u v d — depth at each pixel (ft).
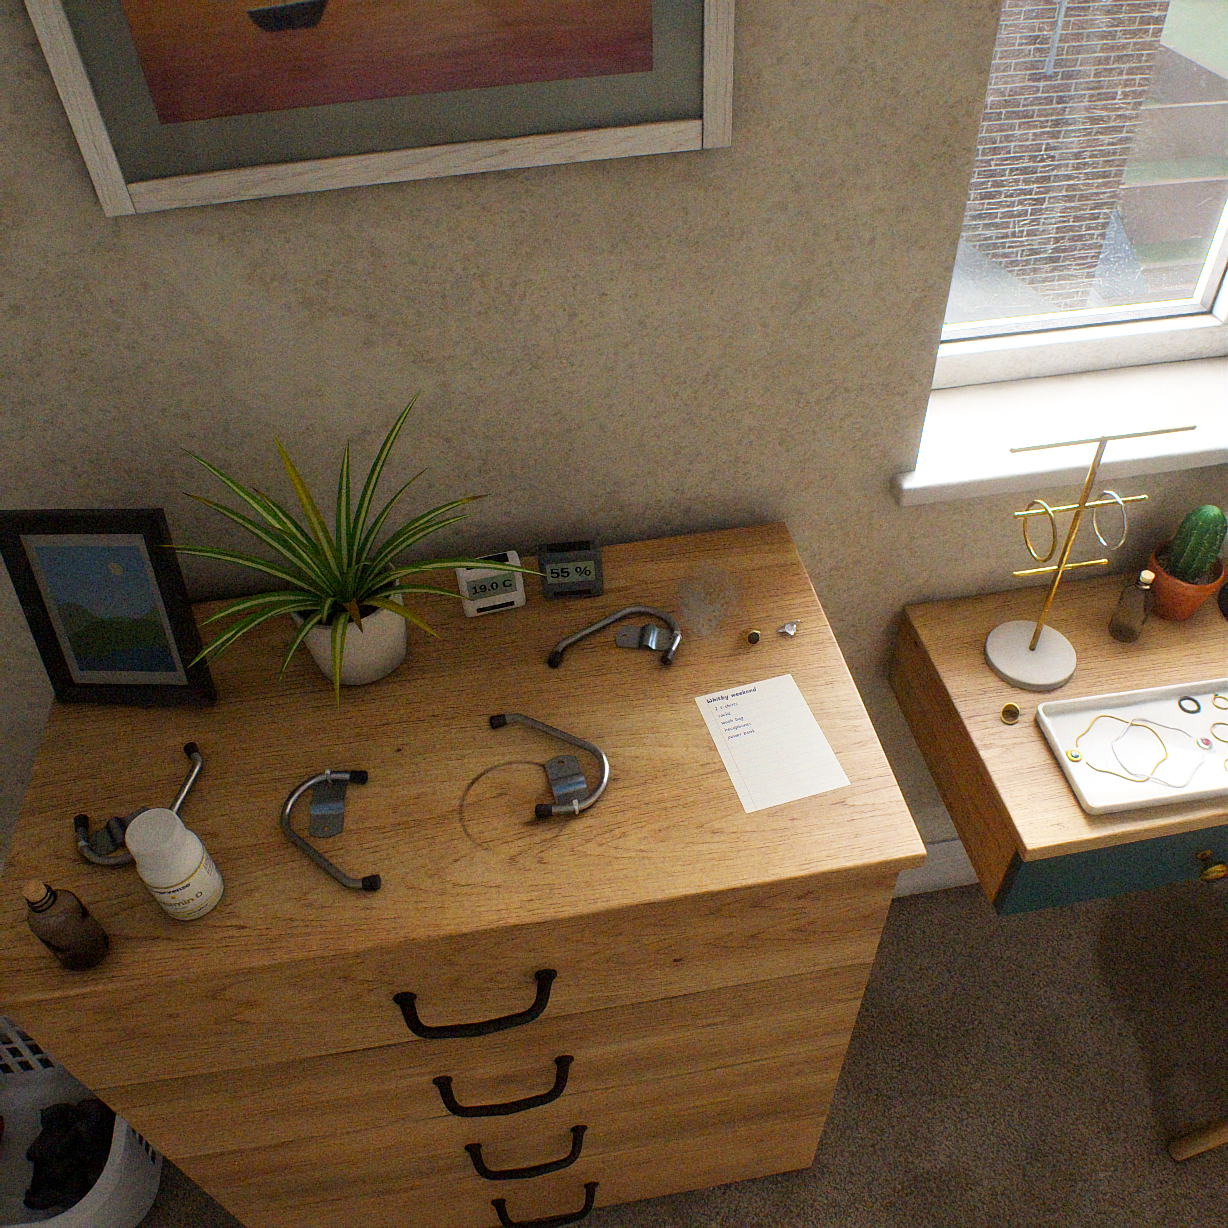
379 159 2.692
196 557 3.605
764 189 3.002
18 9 2.370
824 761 3.044
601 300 3.171
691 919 2.923
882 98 2.865
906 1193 4.960
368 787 3.047
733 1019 3.467
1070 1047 5.429
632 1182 4.577
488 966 2.927
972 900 6.086
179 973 2.641
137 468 3.314
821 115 2.874
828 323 3.357
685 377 3.415
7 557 3.034
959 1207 4.900
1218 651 4.110
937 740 4.207
